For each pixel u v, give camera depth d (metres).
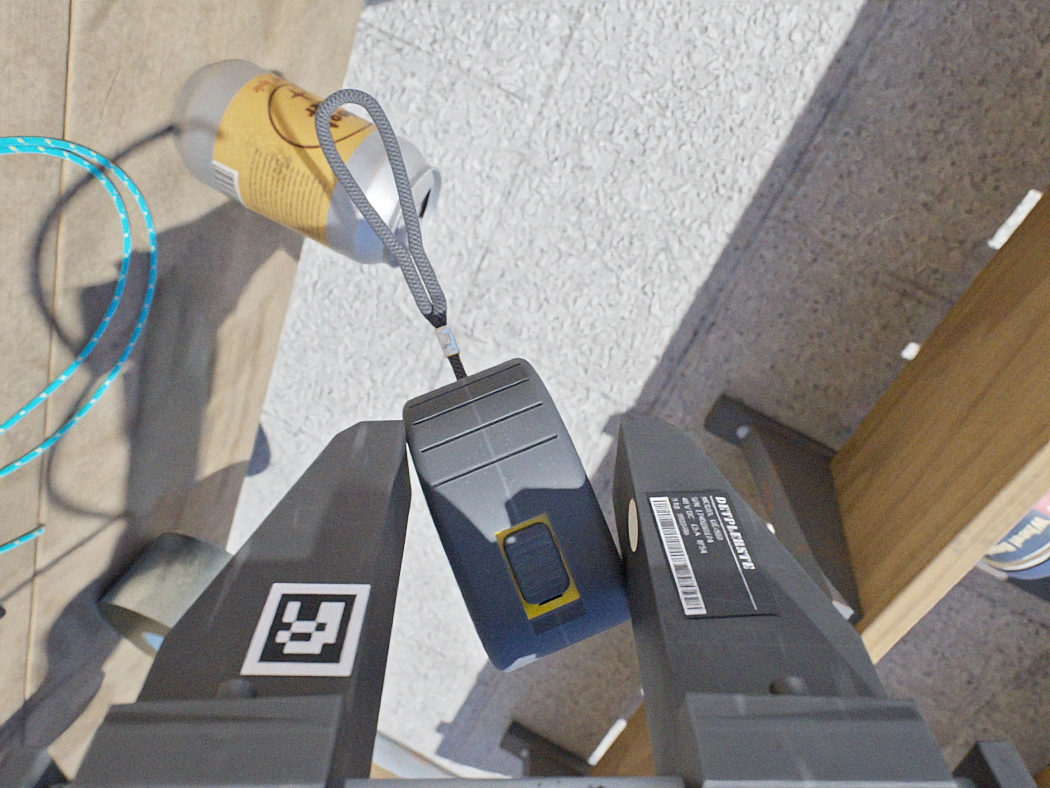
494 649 0.157
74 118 0.297
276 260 0.520
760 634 0.123
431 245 0.644
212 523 0.648
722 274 0.584
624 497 0.162
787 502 0.519
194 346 0.466
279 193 0.341
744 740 0.102
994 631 0.648
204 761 0.099
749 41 0.513
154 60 0.322
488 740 0.896
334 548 0.137
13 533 0.389
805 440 0.608
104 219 0.340
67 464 0.404
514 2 0.544
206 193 0.404
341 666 0.117
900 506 0.458
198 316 0.453
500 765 0.909
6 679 0.454
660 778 0.109
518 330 0.655
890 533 0.454
